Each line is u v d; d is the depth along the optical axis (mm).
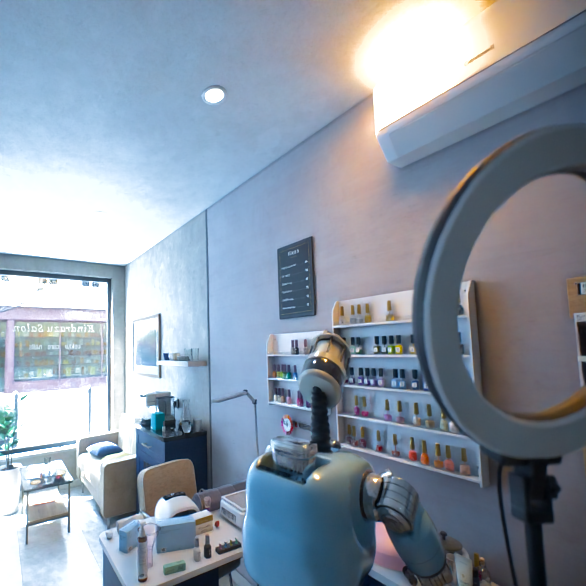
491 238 1345
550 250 1200
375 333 1741
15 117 1908
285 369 2242
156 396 3473
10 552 3202
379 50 1532
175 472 2472
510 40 1154
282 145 2237
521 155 414
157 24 1384
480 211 422
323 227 2049
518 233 1275
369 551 994
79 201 2993
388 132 1526
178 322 3684
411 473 1588
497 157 419
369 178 1798
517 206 1279
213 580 1491
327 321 2011
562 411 475
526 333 1251
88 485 4055
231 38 1455
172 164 2434
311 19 1379
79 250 4431
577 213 1145
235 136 2130
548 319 1201
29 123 1961
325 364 1117
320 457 1025
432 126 1402
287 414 2274
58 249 4365
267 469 1022
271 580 937
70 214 3269
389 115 1512
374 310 1748
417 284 454
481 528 1356
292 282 2240
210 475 3074
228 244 2902
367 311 1755
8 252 4436
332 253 1989
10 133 2045
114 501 3456
